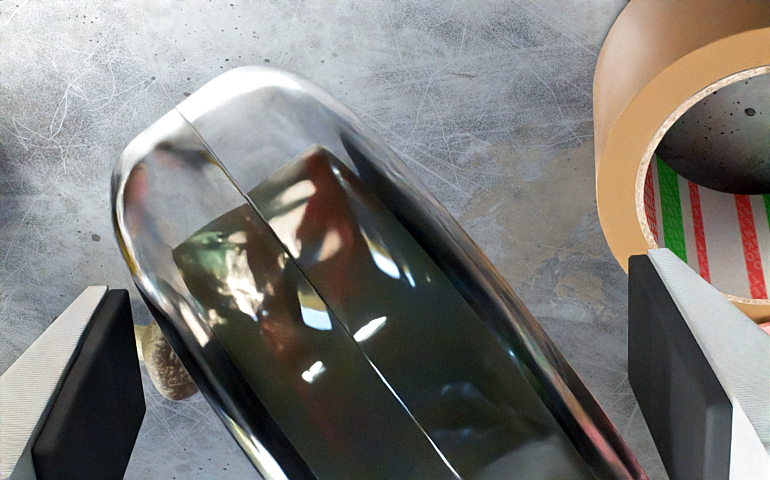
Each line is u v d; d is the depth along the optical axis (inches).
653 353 4.41
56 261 17.74
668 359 4.16
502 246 16.84
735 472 3.64
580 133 15.60
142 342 17.05
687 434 3.92
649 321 4.45
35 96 15.94
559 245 16.74
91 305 4.63
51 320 18.51
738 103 15.11
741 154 15.58
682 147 15.60
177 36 15.20
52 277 17.95
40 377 4.05
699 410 3.74
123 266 17.68
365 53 15.14
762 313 14.24
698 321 4.14
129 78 15.65
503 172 16.07
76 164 16.59
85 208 17.06
